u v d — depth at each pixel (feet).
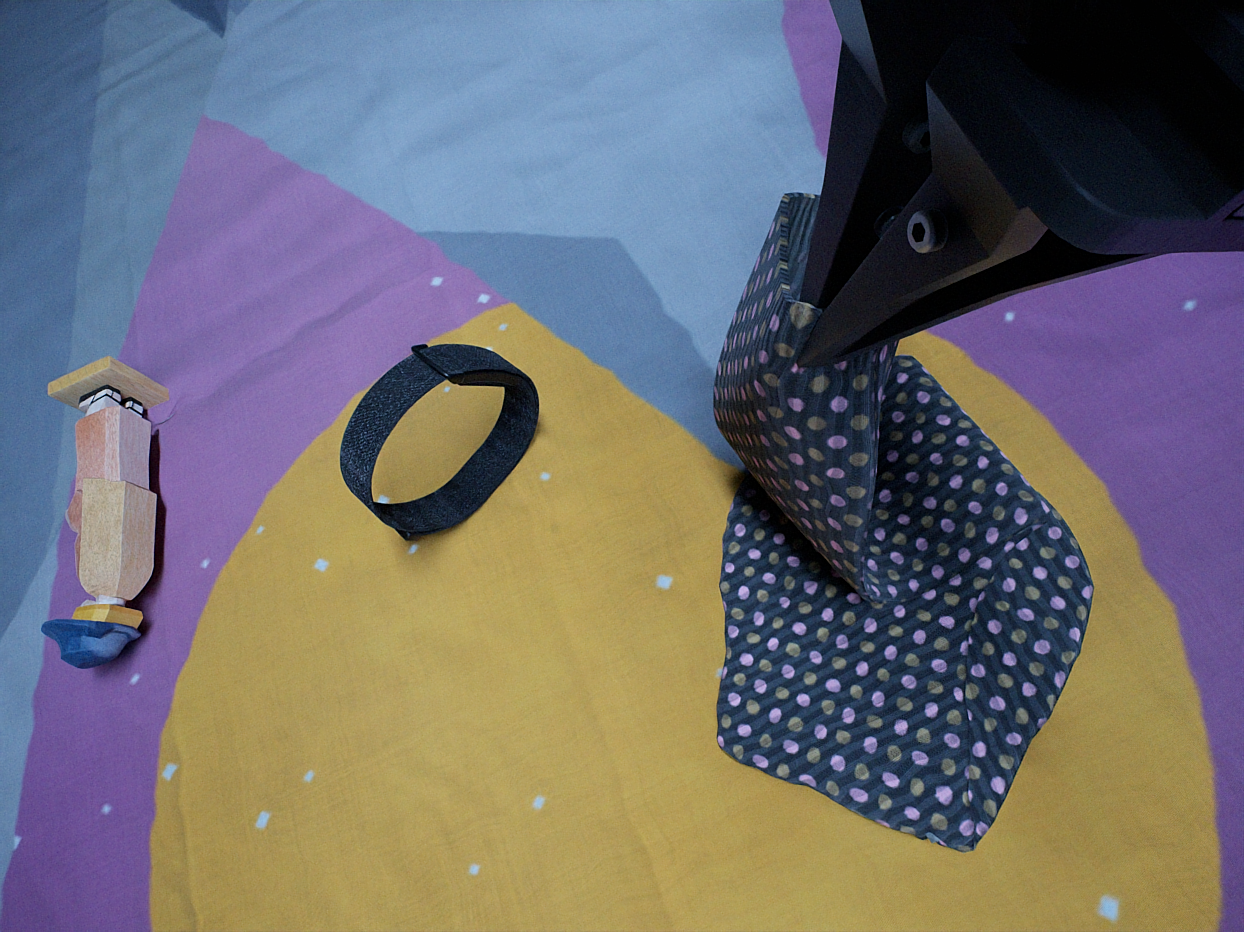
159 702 1.026
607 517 0.963
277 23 1.603
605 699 0.874
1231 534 0.776
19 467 1.276
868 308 0.441
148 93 1.625
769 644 0.832
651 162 1.178
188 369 1.251
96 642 0.995
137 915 0.917
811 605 0.834
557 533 0.971
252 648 1.022
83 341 1.361
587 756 0.854
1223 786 0.698
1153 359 0.865
